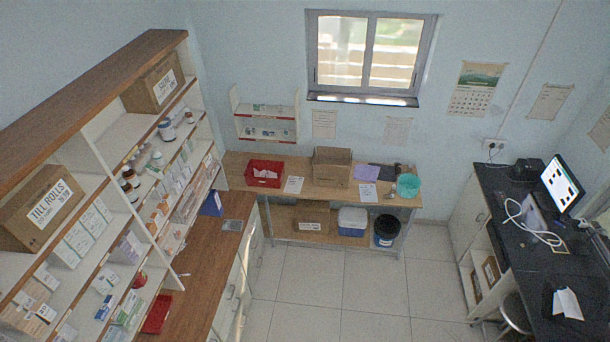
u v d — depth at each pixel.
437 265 3.024
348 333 2.562
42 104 1.101
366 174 2.697
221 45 2.259
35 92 1.107
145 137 1.410
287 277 2.926
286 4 2.014
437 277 2.931
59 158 1.170
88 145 1.101
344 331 2.574
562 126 2.378
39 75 1.115
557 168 2.256
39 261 0.940
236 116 2.536
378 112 2.494
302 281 2.898
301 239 3.028
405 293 2.816
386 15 2.125
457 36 2.024
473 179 2.719
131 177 1.435
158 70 1.492
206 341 1.747
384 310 2.703
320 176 2.530
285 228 3.123
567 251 2.050
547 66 2.082
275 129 2.719
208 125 2.074
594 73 2.072
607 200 2.052
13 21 1.006
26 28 1.051
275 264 3.025
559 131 2.411
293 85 2.417
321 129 2.677
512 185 2.503
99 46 1.378
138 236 1.505
